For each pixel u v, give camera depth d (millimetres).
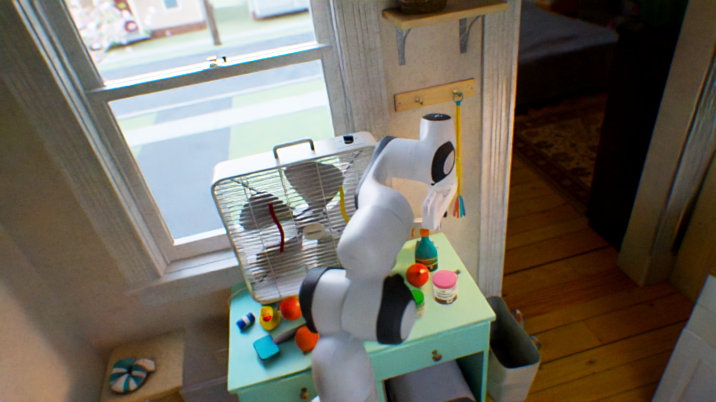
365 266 745
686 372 1532
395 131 1482
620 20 5625
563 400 1829
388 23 1288
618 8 5877
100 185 1333
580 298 2252
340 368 714
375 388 794
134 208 1444
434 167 964
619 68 2154
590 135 3628
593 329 2094
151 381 1415
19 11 1060
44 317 1437
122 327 1661
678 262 2177
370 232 752
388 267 769
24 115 1198
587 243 2586
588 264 2447
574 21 4715
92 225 1390
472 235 1819
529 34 4510
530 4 5278
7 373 1231
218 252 1636
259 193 1307
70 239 1422
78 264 1477
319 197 1372
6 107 1178
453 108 1485
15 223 1353
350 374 719
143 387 1399
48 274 1471
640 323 2087
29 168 1275
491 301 1937
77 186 1319
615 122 2269
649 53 1960
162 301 1616
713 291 1334
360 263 744
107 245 1439
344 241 757
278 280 1593
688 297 2167
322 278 783
